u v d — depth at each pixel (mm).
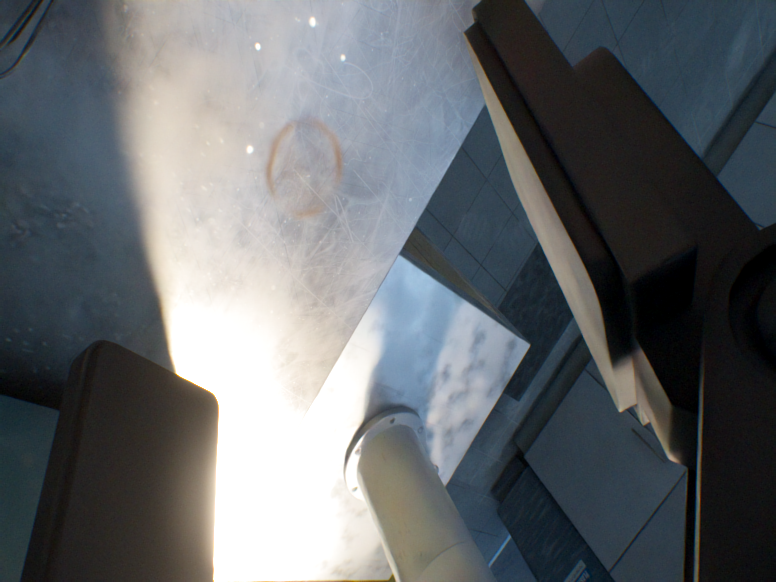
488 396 634
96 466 71
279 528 542
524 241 1730
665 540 1684
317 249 310
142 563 72
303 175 284
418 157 318
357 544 634
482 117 1400
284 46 248
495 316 618
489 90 54
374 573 689
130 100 225
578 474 1984
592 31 1462
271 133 264
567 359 2245
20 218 224
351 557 641
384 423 537
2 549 189
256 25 237
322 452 522
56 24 201
